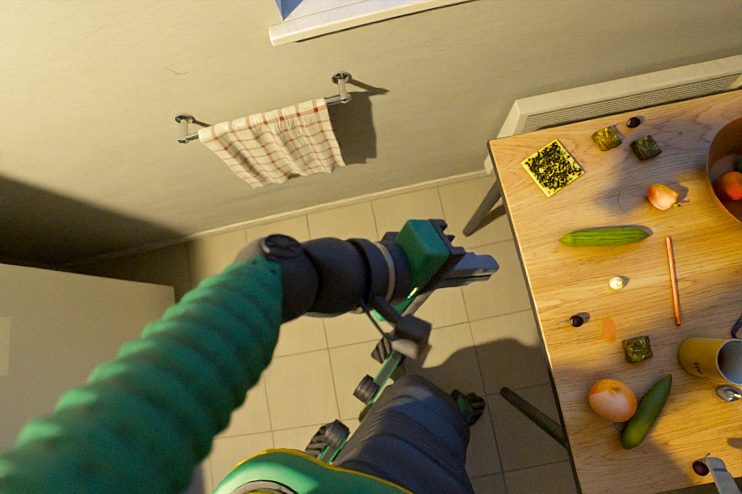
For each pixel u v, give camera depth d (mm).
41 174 888
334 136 874
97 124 751
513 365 1393
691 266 706
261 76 719
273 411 1464
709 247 709
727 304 684
